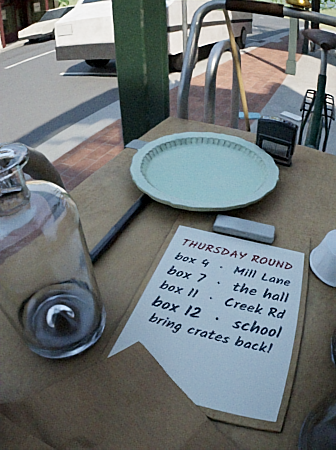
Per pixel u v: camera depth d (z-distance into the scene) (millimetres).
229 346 244
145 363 230
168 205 402
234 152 487
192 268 314
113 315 279
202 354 240
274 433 182
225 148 497
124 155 509
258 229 340
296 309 266
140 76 715
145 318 270
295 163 478
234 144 493
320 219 370
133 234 363
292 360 227
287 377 216
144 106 764
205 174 439
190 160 470
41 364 237
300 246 330
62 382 216
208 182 423
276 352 235
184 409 201
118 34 666
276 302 275
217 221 353
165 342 251
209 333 256
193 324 264
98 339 259
